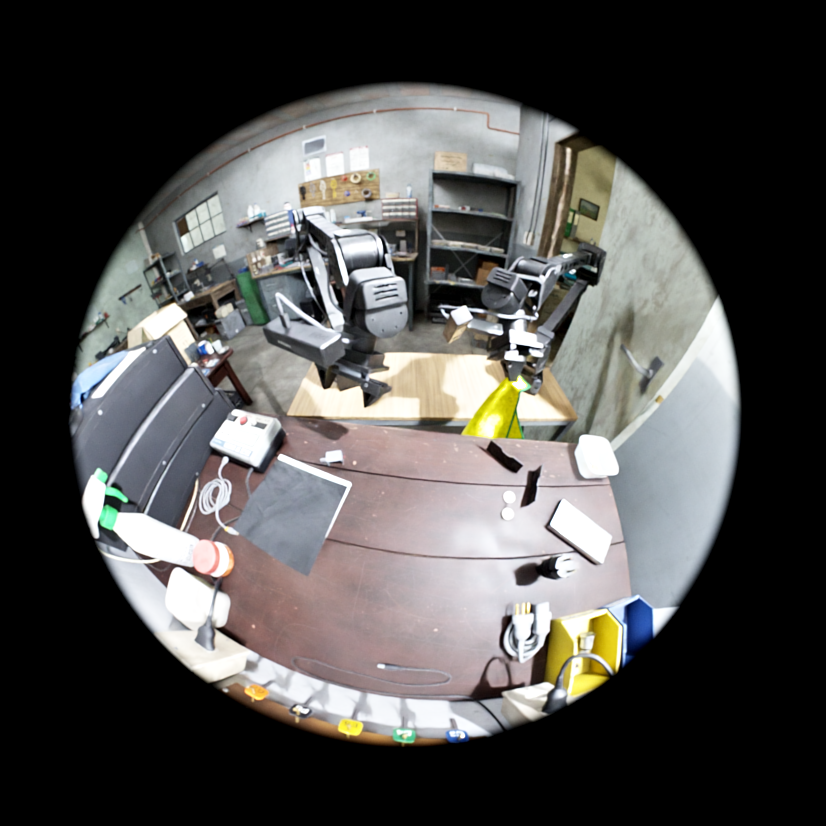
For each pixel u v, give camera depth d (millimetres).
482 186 1487
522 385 371
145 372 224
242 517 321
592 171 895
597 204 1190
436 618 235
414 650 201
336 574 280
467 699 134
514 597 245
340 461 419
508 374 371
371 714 104
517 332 335
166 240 1682
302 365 2015
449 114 839
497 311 329
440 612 242
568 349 937
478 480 391
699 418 268
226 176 1211
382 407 607
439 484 389
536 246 1278
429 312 2525
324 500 363
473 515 347
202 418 382
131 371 192
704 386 248
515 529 323
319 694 125
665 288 241
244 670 115
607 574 233
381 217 1929
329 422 487
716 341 186
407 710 119
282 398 1708
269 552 290
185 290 2467
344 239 228
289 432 467
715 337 187
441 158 1141
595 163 794
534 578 261
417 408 604
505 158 1155
